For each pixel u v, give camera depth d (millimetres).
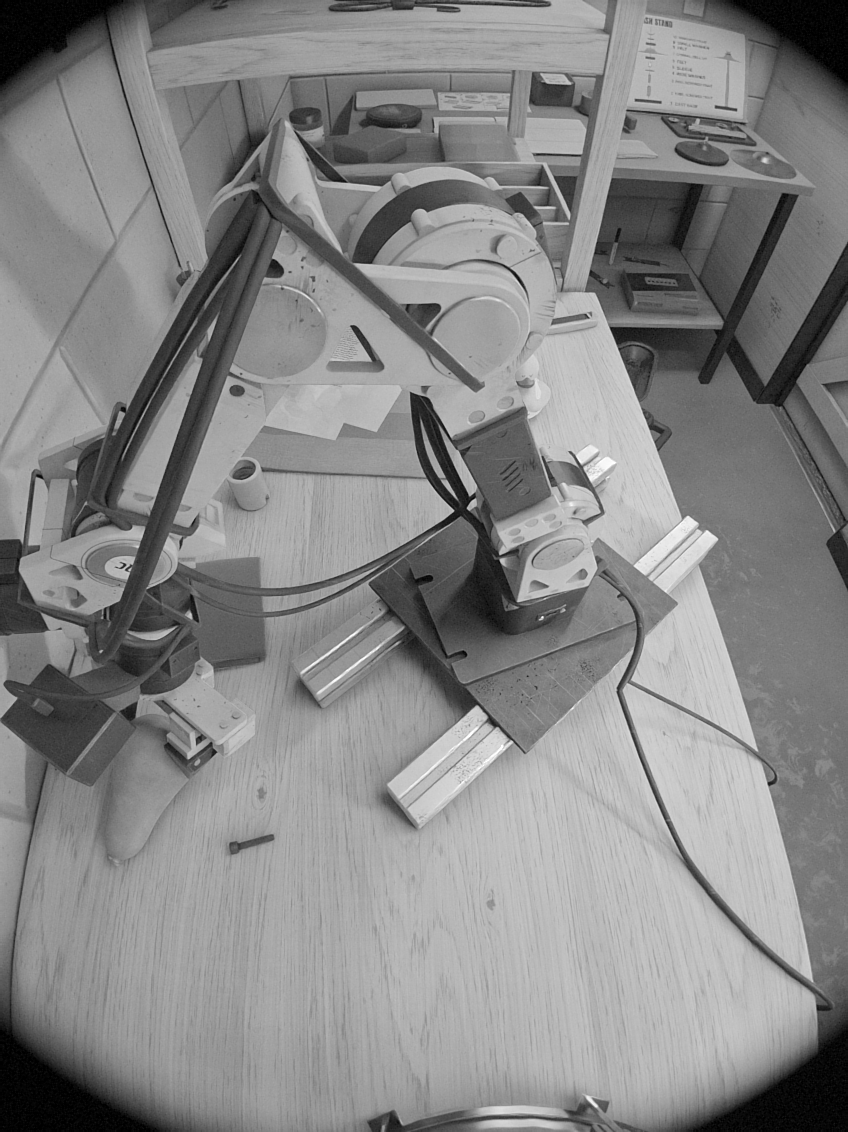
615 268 1972
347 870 423
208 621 532
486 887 416
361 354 752
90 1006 361
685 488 1712
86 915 398
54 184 477
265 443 661
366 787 458
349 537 594
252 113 1113
